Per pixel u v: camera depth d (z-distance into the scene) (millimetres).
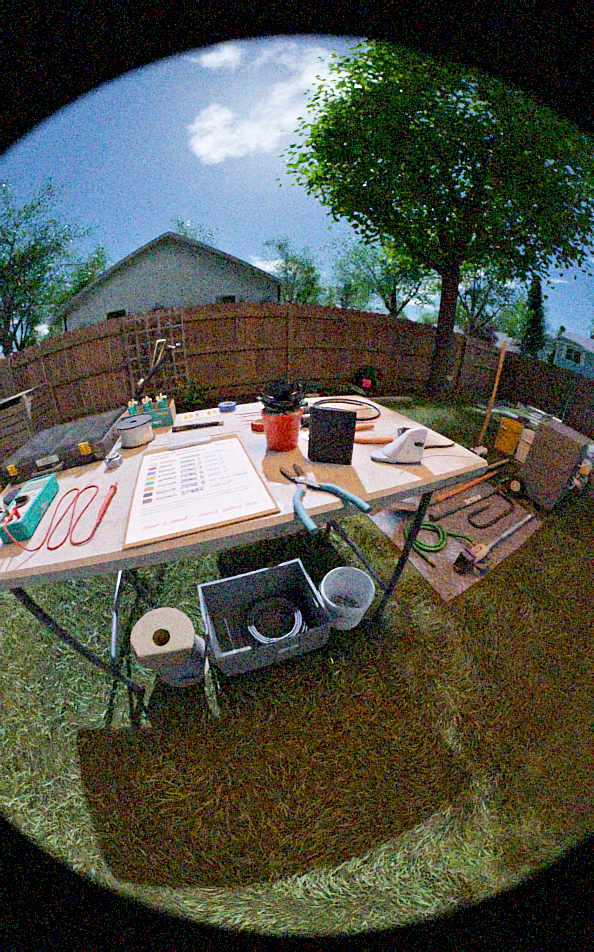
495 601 958
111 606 861
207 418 706
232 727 570
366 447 554
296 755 507
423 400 4268
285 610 972
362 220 3128
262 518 346
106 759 349
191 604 946
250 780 423
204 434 600
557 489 1363
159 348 2777
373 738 545
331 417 436
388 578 1099
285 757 500
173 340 3002
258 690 692
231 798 358
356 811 336
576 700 432
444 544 1267
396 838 228
